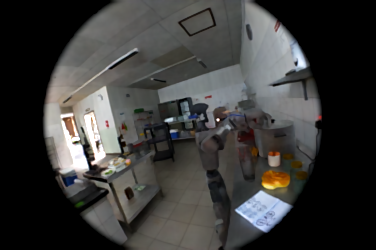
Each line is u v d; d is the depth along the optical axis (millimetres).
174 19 2087
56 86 3203
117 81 4683
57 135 4560
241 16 2258
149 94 7353
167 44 2939
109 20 1680
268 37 1233
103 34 1964
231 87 6326
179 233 1193
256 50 1974
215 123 6516
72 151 9438
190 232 1182
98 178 1212
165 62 4037
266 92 1984
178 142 5131
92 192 1079
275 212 419
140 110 6237
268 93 1869
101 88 4945
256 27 1554
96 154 6170
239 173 791
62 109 5848
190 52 3685
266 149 837
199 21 2279
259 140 882
